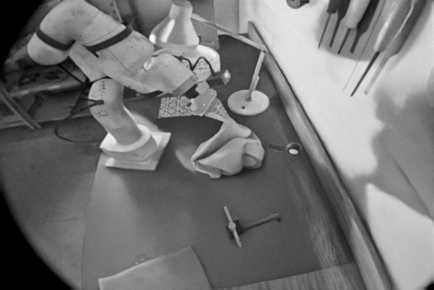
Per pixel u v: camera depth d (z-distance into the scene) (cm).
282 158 72.4
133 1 151.5
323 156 62.8
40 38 32.6
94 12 34.5
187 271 48.7
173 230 55.7
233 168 62.8
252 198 62.6
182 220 57.7
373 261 43.4
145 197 61.9
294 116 79.8
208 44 118.9
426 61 26.2
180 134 78.7
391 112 34.4
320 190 64.6
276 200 62.3
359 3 32.1
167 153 72.8
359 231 48.2
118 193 62.3
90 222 55.8
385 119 36.1
